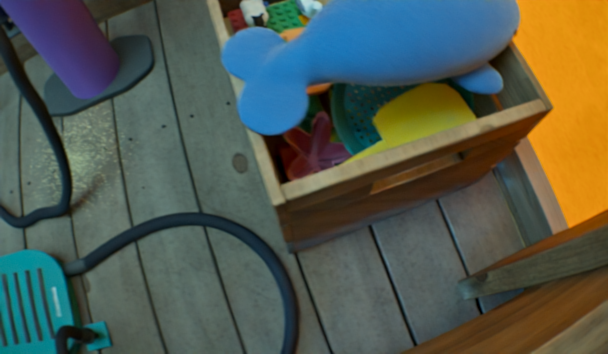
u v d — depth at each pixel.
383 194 0.426
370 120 0.499
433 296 0.543
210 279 0.553
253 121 0.340
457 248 0.572
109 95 0.639
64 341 0.410
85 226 0.576
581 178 0.468
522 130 0.395
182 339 0.524
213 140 0.621
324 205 0.383
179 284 0.550
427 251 0.564
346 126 0.496
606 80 0.358
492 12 0.320
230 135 0.623
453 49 0.320
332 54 0.326
